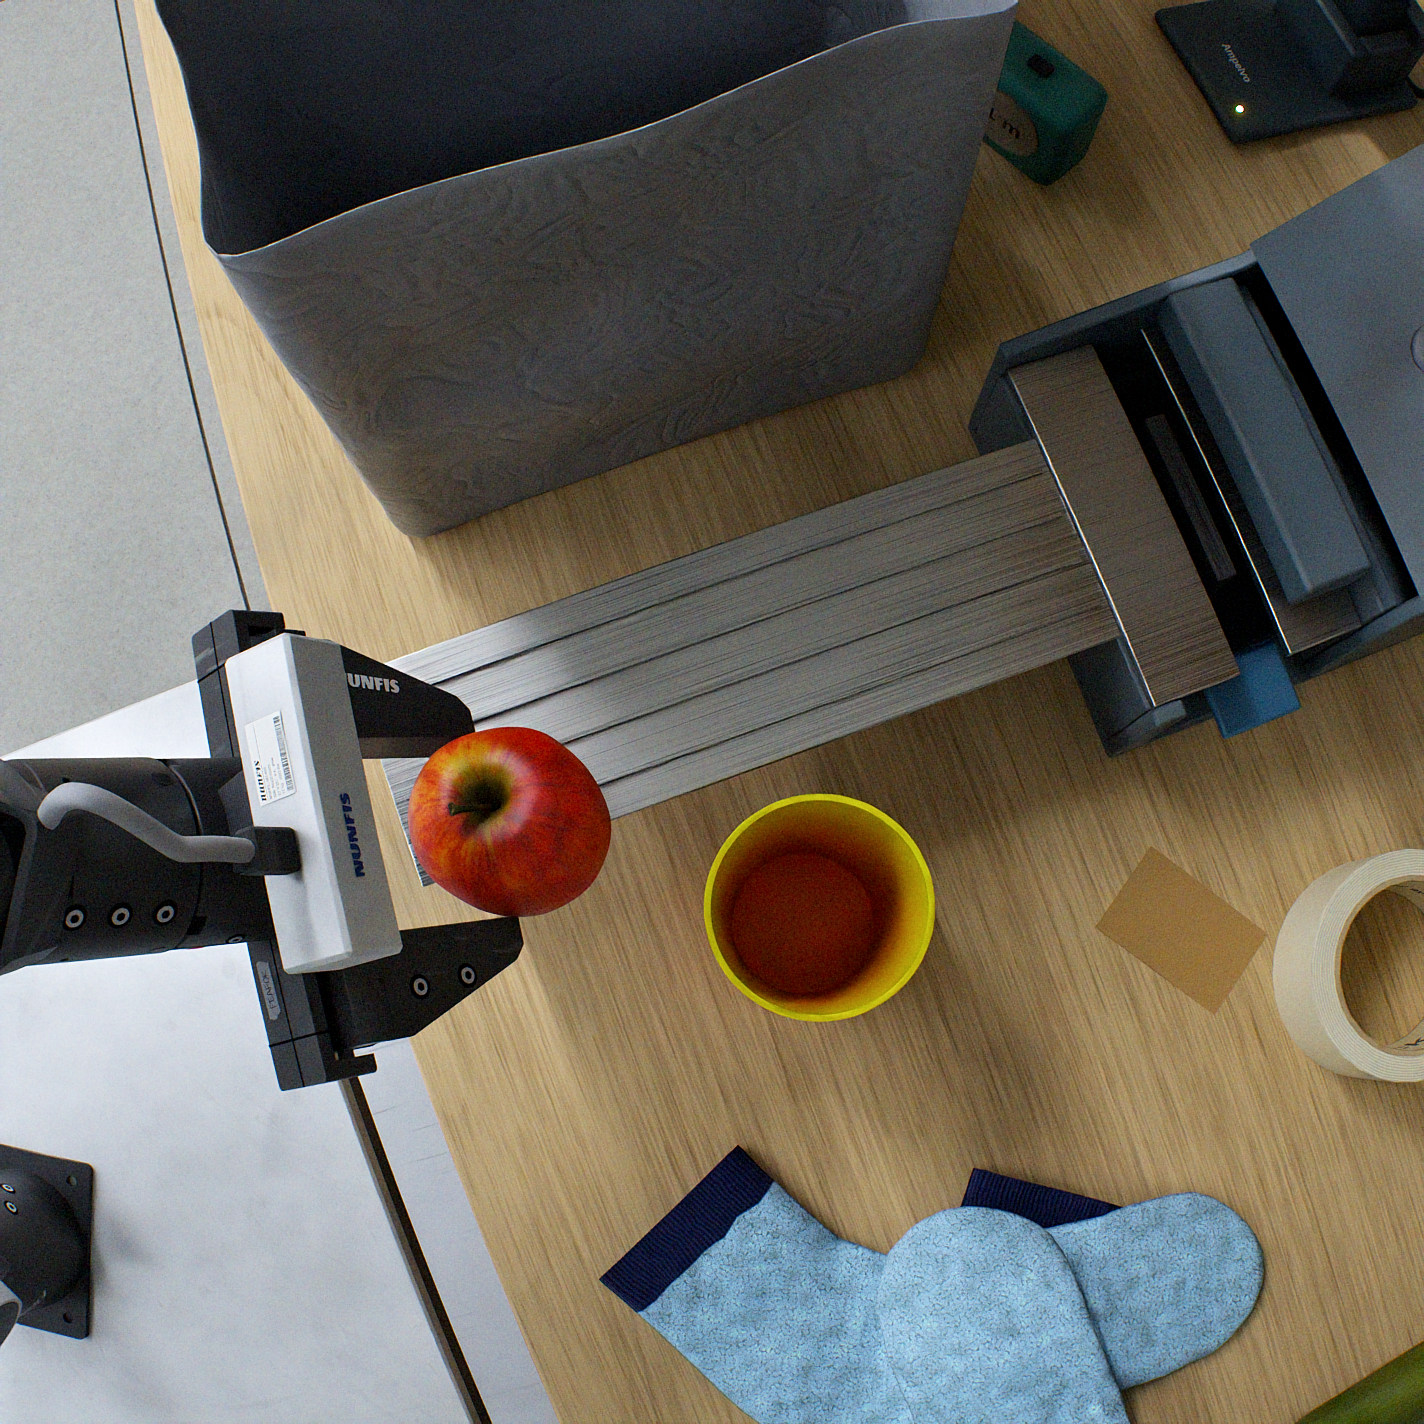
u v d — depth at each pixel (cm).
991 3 42.6
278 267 40.2
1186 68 71.6
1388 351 53.0
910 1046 63.0
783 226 50.5
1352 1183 61.5
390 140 55.4
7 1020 63.4
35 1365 60.2
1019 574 58.5
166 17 42.1
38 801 33.6
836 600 58.3
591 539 67.3
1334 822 64.7
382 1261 61.5
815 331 59.5
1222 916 63.9
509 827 47.5
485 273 45.5
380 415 53.1
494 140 57.5
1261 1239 61.1
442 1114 62.5
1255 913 63.9
